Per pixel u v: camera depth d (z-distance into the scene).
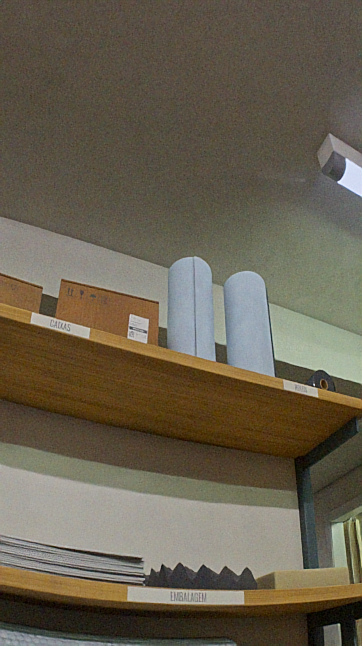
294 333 1.788
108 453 0.788
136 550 0.732
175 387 0.704
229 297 0.888
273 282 1.708
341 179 1.200
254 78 1.096
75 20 0.968
